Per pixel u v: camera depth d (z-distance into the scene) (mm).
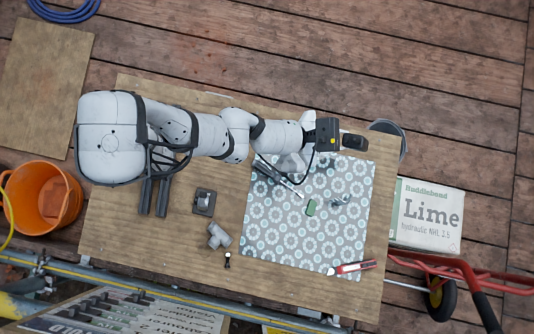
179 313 985
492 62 2132
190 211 1222
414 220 1775
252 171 1239
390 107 2096
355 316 1185
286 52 2131
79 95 2078
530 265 1995
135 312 897
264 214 1220
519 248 2006
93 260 1762
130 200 1225
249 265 1202
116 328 768
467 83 2116
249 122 772
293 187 1232
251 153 1246
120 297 1006
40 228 1887
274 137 812
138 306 952
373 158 1247
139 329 794
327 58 2128
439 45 2145
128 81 1274
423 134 2079
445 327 1954
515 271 1991
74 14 2145
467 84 2115
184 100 1267
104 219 1217
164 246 1207
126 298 988
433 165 2058
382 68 2123
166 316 932
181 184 1232
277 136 816
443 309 1754
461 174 2053
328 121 813
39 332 667
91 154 474
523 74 2129
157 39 2134
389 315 1959
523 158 2066
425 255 1268
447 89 2110
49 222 2001
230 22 2150
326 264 1202
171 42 2133
